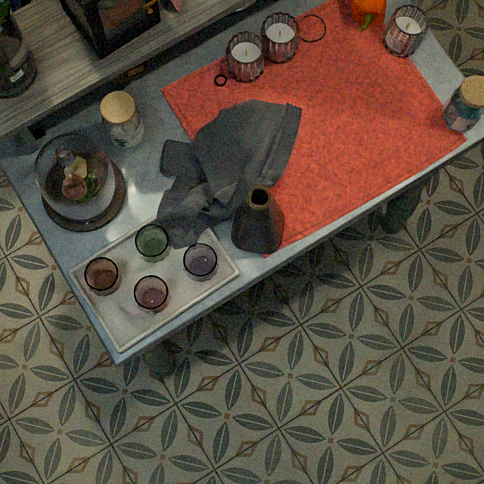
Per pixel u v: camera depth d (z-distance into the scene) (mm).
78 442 2284
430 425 2299
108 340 1613
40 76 1582
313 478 2262
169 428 2295
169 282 1635
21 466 2267
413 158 1708
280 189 1689
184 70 1762
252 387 2325
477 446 2285
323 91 1746
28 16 1616
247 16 1796
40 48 1598
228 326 2369
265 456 2276
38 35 1605
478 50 2598
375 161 1706
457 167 2497
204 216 1651
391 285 2402
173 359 2338
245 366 2340
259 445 2284
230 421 2300
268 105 1735
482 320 2376
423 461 2274
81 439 2286
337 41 1777
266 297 2391
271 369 2338
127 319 1615
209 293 1617
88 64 1589
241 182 1633
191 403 2313
